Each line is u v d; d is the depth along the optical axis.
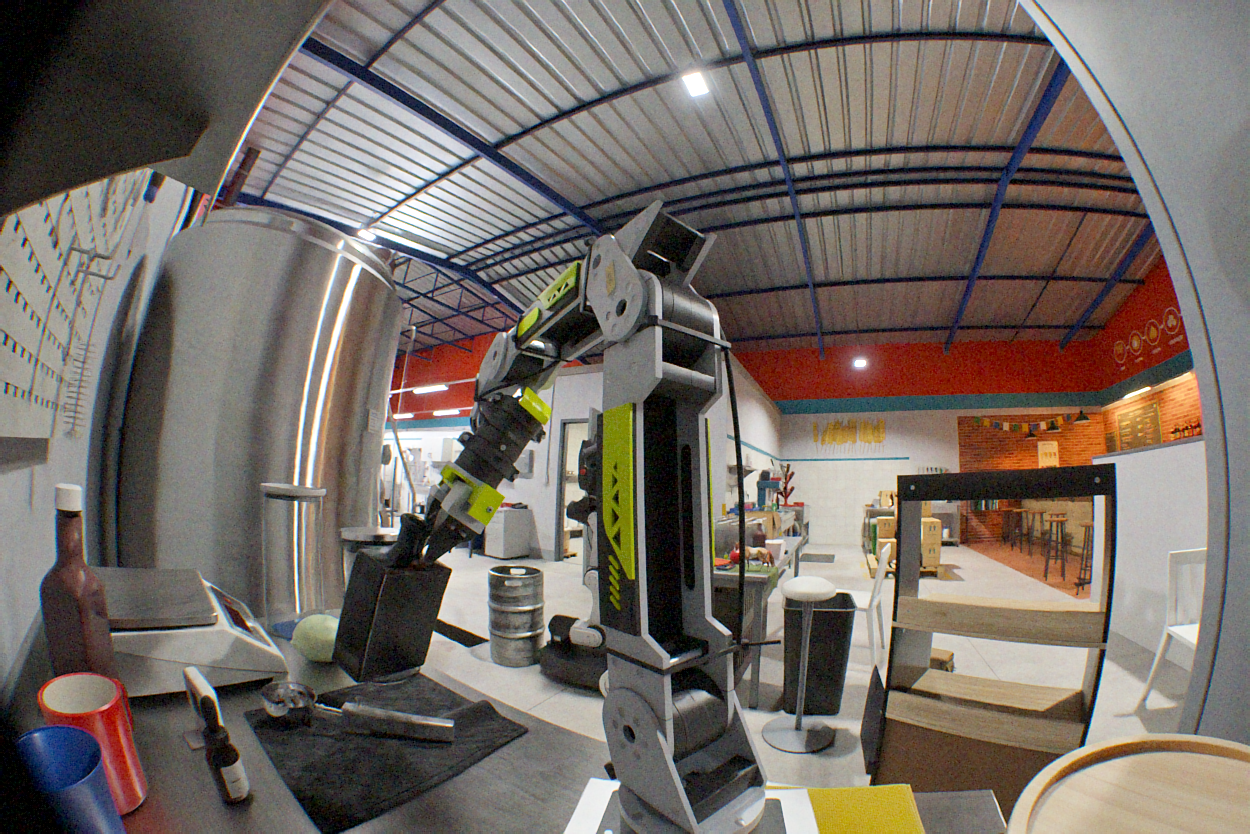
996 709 0.816
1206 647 0.093
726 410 5.160
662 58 2.751
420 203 4.489
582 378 5.997
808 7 2.147
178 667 0.184
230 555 0.654
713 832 0.164
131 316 0.582
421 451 8.734
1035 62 2.102
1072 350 7.071
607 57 2.707
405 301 10.480
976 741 0.726
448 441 8.628
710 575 0.258
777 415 8.916
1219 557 0.098
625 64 2.788
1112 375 6.156
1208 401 0.113
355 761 0.239
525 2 1.953
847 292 7.075
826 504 8.606
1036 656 1.974
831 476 8.663
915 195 4.687
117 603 0.148
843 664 1.765
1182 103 0.079
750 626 2.442
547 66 2.709
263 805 0.132
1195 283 0.112
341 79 2.075
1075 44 0.138
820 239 5.896
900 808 0.252
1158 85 0.089
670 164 4.449
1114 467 0.624
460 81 2.622
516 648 2.168
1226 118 0.057
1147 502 1.815
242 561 0.681
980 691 0.937
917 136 3.605
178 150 0.091
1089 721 0.535
